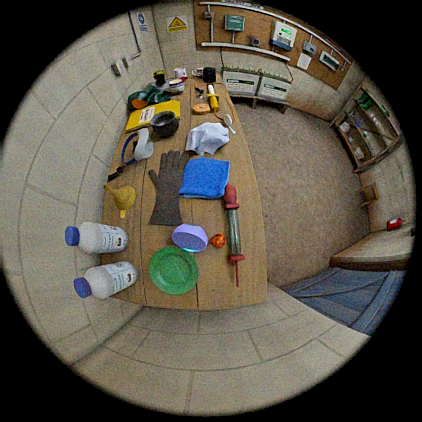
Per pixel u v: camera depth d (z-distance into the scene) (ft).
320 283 2.507
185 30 1.478
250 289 1.160
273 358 0.568
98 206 1.427
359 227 3.583
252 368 0.507
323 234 3.697
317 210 3.938
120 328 1.138
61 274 0.622
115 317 1.175
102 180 1.512
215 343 1.078
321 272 3.221
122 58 0.968
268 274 3.505
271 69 3.293
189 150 1.579
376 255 1.202
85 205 1.175
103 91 1.045
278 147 4.634
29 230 0.343
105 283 0.698
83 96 0.719
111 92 1.237
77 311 0.605
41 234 0.490
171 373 0.489
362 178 3.999
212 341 1.127
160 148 1.604
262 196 4.127
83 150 1.059
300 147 4.665
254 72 3.403
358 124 2.698
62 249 0.733
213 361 0.724
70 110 0.627
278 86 3.746
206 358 0.784
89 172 1.229
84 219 1.143
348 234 3.578
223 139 1.351
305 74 2.777
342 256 2.858
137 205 1.417
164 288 1.141
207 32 1.645
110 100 1.299
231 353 0.839
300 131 4.952
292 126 5.024
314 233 3.734
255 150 4.586
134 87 1.879
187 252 1.222
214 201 1.403
